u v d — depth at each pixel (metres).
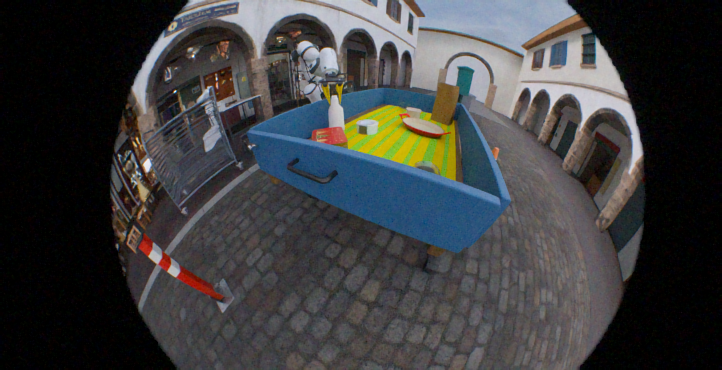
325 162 0.295
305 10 1.810
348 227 1.063
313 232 1.003
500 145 2.723
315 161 0.307
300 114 0.592
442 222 0.263
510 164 2.069
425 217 0.273
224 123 2.903
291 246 0.903
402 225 0.317
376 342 0.529
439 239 0.296
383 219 0.332
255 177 1.404
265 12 1.084
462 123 0.829
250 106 3.700
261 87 2.421
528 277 0.699
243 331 0.392
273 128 0.491
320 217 1.107
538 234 0.995
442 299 0.706
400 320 0.623
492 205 0.194
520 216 1.181
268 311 0.553
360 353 0.473
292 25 2.623
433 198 0.239
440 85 0.872
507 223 1.123
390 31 5.161
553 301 0.450
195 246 0.653
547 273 0.668
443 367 0.384
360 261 0.882
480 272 0.808
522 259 0.828
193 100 2.870
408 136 0.752
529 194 1.478
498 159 2.117
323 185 0.350
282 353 0.385
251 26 1.127
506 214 1.207
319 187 0.363
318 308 0.640
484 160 0.329
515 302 0.587
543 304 0.482
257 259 0.779
